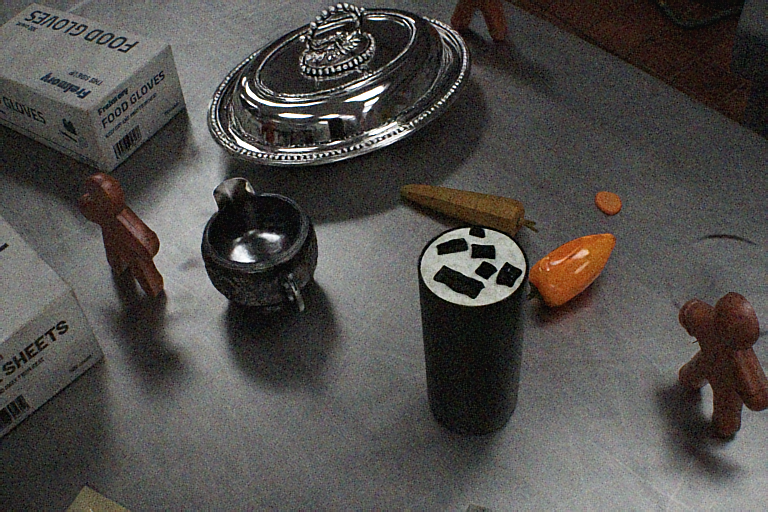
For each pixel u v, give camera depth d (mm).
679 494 640
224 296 800
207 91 1005
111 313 795
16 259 722
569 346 740
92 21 975
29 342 686
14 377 690
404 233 837
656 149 893
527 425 692
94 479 680
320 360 747
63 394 737
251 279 730
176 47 1072
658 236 814
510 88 971
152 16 1128
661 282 778
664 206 839
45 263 717
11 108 953
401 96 877
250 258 809
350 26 941
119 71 900
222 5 1129
